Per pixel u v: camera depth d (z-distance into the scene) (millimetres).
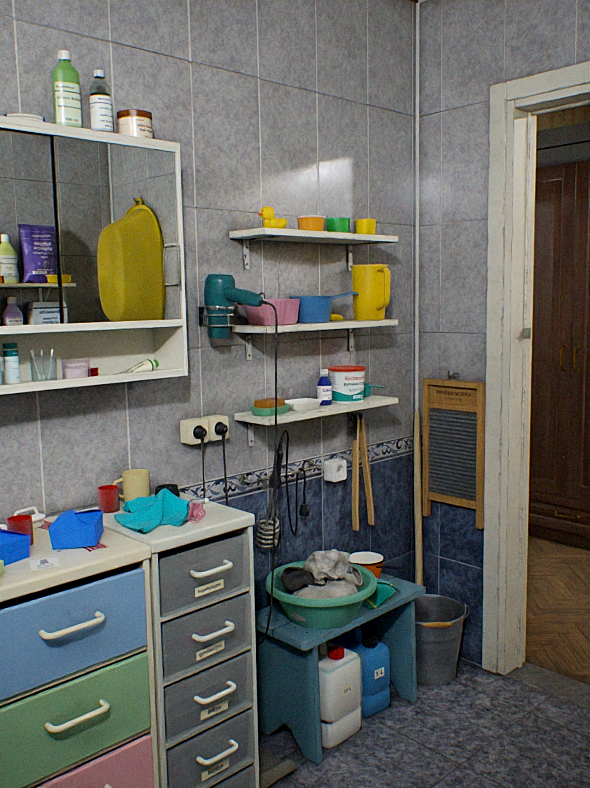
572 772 2211
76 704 1566
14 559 1574
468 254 2714
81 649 1565
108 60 1937
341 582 2356
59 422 1922
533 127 2623
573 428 4081
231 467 2326
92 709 1594
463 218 2715
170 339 2027
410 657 2590
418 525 2950
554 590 3565
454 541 2885
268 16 2289
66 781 1564
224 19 2178
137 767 1685
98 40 1914
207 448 2256
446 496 2853
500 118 2557
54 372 1894
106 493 1921
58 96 1772
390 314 2798
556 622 3218
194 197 2154
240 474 2353
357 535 2765
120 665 1634
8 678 1460
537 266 4141
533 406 4242
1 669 1448
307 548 2588
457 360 2793
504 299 2627
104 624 1598
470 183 2679
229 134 2222
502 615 2760
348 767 2253
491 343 2668
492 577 2761
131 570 1692
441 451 2863
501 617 2764
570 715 2508
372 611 2404
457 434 2804
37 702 1505
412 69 2777
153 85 2033
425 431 2892
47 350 1877
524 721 2479
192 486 2229
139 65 1999
